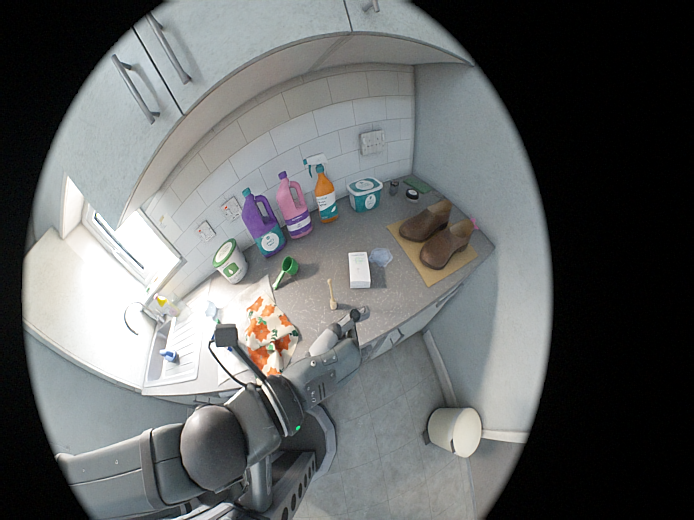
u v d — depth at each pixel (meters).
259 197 0.477
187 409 1.352
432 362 0.746
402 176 0.556
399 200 0.487
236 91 0.199
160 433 0.074
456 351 0.490
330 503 0.596
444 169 0.314
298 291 0.491
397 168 0.530
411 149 0.440
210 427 0.090
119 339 0.608
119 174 0.145
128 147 0.123
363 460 0.685
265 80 0.216
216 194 0.535
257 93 0.286
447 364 0.578
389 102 0.301
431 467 0.400
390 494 0.458
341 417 0.915
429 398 0.649
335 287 0.439
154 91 0.083
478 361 0.306
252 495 0.242
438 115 0.198
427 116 0.251
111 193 0.157
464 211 0.291
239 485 0.256
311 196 0.636
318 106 0.353
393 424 0.714
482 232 0.222
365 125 0.398
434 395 0.635
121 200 0.185
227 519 0.170
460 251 0.262
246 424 0.111
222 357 0.494
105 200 0.155
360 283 0.386
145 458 0.052
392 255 0.397
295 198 0.633
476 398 0.286
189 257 0.714
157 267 0.885
